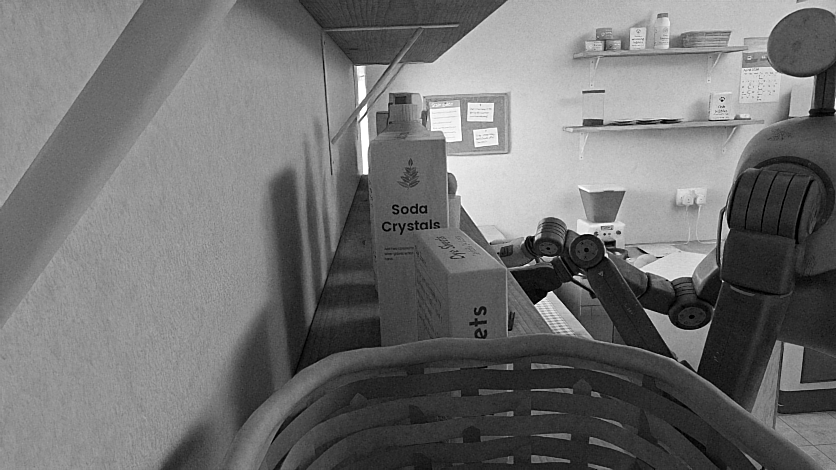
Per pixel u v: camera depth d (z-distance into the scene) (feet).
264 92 1.453
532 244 5.229
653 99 9.838
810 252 3.395
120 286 0.641
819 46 3.337
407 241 1.560
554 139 9.893
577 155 9.976
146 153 0.728
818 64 3.357
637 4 9.483
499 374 0.972
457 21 2.805
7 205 0.239
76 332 0.548
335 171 3.238
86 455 0.555
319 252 2.363
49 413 0.500
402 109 2.120
